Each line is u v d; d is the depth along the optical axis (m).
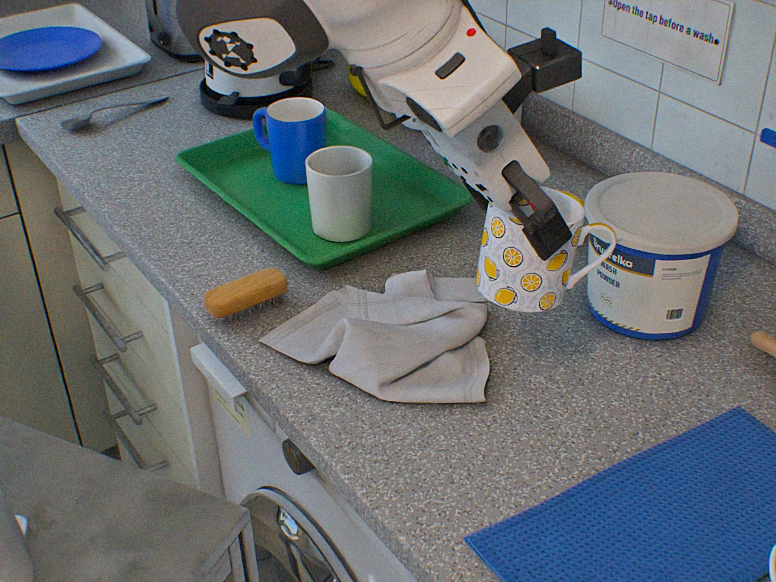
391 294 1.145
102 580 0.958
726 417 0.972
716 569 0.823
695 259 1.016
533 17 1.426
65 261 1.797
